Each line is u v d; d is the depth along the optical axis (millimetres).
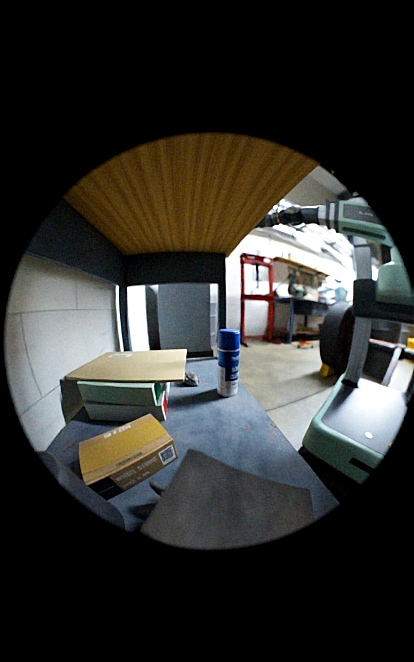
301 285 2867
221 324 684
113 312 559
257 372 1235
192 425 272
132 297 801
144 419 210
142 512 82
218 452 202
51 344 204
